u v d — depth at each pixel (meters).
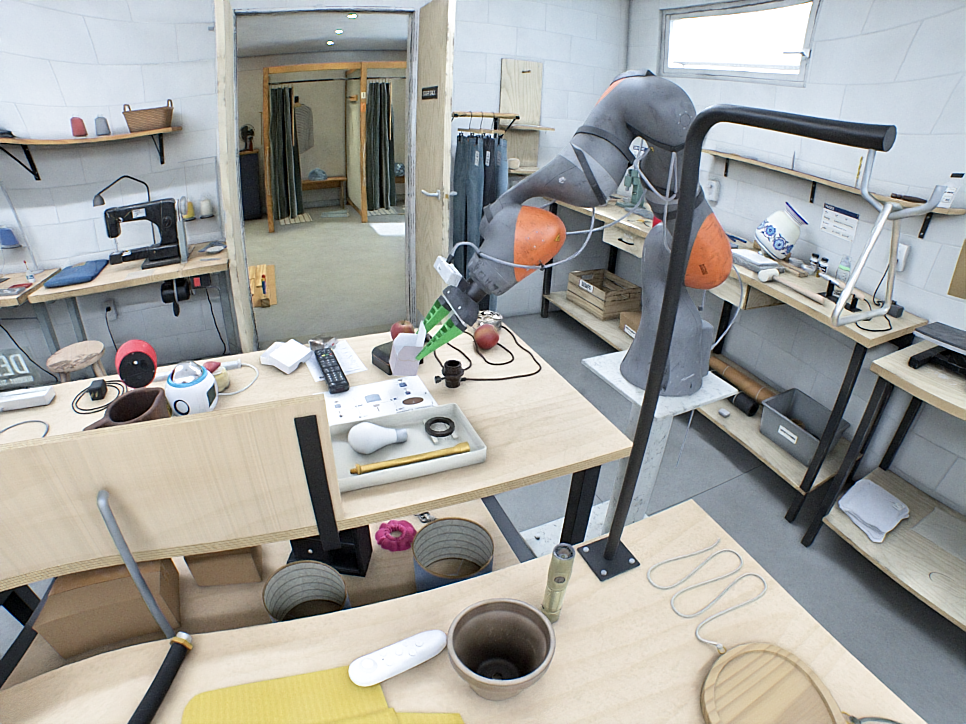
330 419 0.981
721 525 1.861
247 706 0.442
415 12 2.497
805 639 0.528
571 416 1.029
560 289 3.777
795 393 2.203
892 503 1.601
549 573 0.550
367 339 1.310
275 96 5.157
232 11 2.028
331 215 6.723
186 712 0.425
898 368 1.310
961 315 1.517
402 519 1.490
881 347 1.857
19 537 0.531
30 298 1.854
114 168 2.201
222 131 1.917
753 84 2.231
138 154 2.231
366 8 2.382
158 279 2.120
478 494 0.832
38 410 0.905
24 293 1.891
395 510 0.776
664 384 1.292
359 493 0.799
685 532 0.735
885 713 0.447
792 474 1.863
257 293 3.976
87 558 0.585
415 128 2.842
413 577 1.291
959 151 1.455
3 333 2.272
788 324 2.389
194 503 0.626
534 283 3.663
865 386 1.962
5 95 1.886
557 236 0.976
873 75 1.649
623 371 1.368
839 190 1.927
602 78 3.133
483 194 2.784
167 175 2.360
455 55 2.715
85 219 2.238
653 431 1.398
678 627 0.574
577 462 0.897
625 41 3.056
